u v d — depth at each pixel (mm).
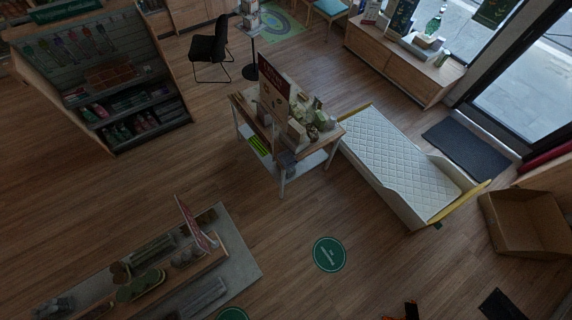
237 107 2246
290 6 4585
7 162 2802
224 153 2895
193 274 1598
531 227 2467
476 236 2426
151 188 2654
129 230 2420
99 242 2359
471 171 2796
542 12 2189
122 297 1403
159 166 2796
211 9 4020
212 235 1728
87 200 2576
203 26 4217
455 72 2978
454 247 2369
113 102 2444
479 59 2766
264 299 2128
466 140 3023
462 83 3040
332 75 3615
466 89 3034
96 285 1716
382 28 3390
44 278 2194
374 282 2205
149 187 2660
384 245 2372
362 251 2341
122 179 2706
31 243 2347
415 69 3089
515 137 2839
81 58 2170
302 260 2294
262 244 2365
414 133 3077
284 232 2426
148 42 2390
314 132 1986
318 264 2277
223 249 1681
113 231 2414
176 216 2498
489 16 2584
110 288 1708
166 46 3928
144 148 2920
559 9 2100
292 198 2612
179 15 3808
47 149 2898
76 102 2204
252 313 2074
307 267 2263
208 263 1633
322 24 4292
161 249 1727
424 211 2281
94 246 2339
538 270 2271
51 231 2407
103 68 2189
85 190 2634
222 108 3259
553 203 2317
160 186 2668
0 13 3027
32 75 1914
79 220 2466
